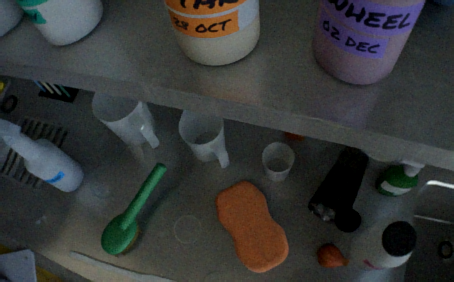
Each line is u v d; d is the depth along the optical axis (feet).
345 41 0.621
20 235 2.390
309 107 0.727
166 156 2.539
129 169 2.530
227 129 2.574
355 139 0.738
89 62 0.869
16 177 2.631
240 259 1.991
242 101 0.753
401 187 1.975
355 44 0.611
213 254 2.186
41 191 2.540
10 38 0.986
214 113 0.842
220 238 2.227
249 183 2.175
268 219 2.054
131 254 2.244
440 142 0.651
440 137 0.655
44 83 2.803
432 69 0.732
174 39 0.861
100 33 0.914
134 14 0.929
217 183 2.399
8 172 2.778
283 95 0.748
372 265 1.746
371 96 0.720
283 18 0.850
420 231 2.783
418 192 2.380
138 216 2.360
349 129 0.708
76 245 2.312
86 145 2.672
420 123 0.676
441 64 0.736
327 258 1.942
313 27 0.826
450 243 2.674
